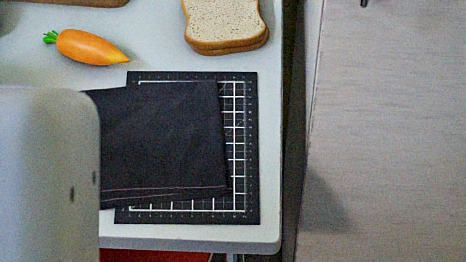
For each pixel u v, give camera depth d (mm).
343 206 1387
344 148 1276
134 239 1155
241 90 1290
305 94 1358
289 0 1706
